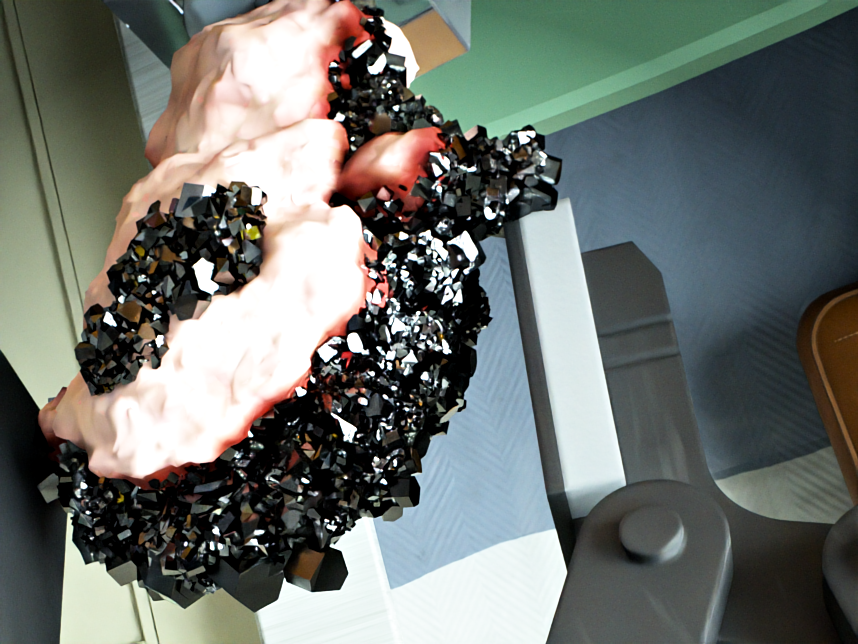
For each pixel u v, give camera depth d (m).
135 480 0.147
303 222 0.140
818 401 0.895
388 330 0.142
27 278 1.313
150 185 0.154
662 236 1.036
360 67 0.159
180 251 0.142
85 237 1.282
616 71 0.507
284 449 0.141
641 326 0.142
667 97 1.041
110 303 0.158
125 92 1.277
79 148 1.289
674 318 1.030
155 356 0.142
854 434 0.877
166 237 0.144
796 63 1.012
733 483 1.010
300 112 0.154
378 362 0.144
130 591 1.261
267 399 0.139
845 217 0.996
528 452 1.060
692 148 1.033
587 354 0.136
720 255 1.022
